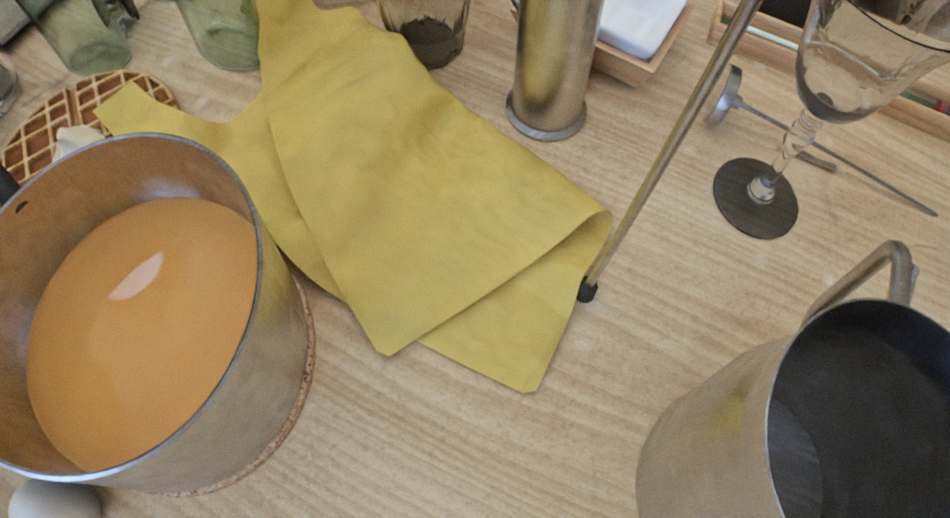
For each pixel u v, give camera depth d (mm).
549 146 423
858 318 214
